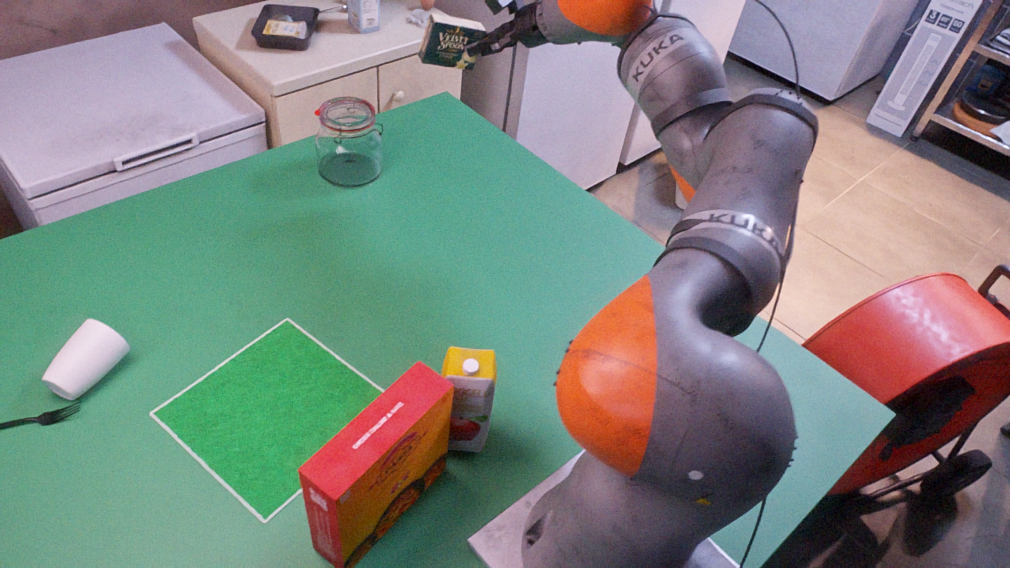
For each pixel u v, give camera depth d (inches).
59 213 58.59
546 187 62.22
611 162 116.62
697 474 24.89
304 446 41.11
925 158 139.16
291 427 41.92
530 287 52.83
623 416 25.10
